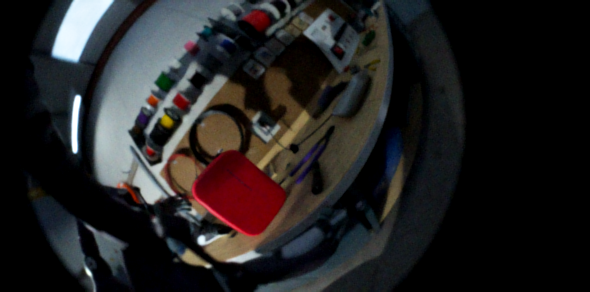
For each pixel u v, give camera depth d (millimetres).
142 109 952
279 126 966
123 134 1180
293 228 256
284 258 76
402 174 257
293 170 507
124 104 1173
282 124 942
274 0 779
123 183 1093
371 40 379
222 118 994
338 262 224
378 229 203
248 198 371
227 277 55
